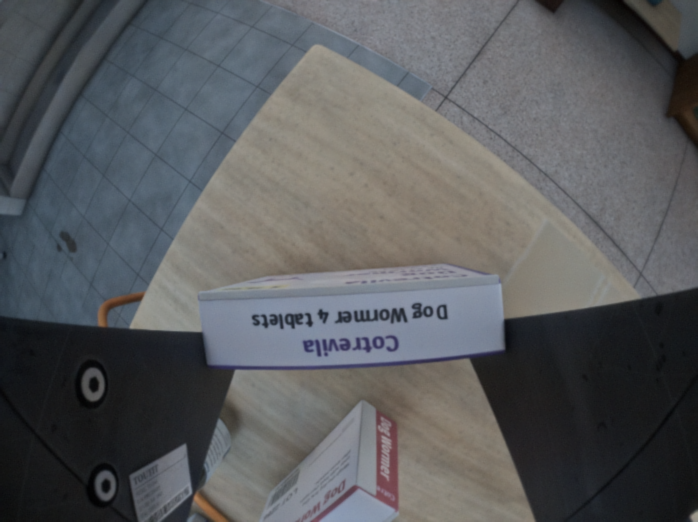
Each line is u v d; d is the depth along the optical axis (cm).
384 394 14.4
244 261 14.6
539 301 13.6
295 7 98.1
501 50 93.3
